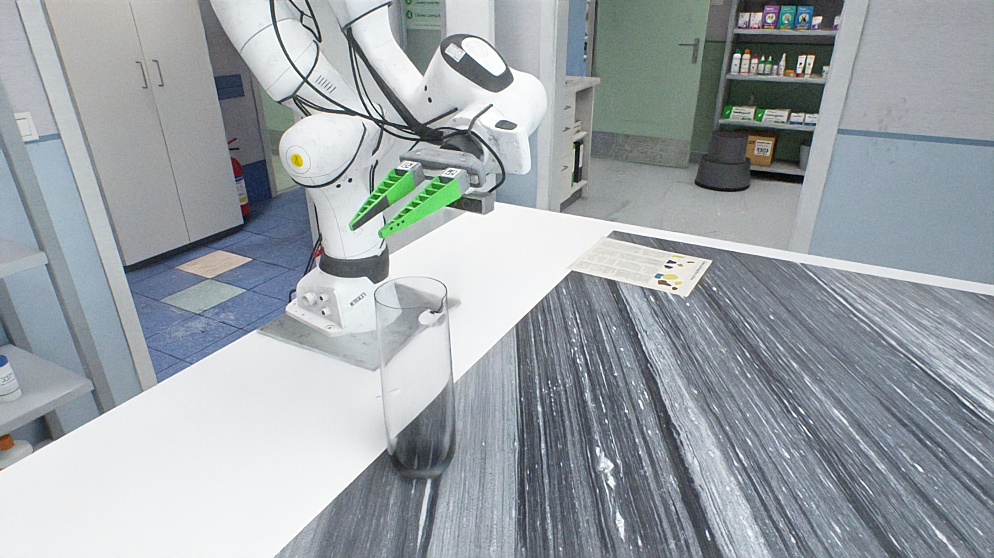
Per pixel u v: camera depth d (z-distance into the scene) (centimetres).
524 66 235.0
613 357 104.9
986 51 169.5
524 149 79.0
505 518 72.9
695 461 81.8
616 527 71.8
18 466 81.4
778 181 515.5
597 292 127.5
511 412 91.2
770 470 80.4
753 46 512.7
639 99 548.3
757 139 509.0
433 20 245.9
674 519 72.9
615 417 90.1
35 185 145.3
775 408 92.2
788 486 77.8
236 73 424.5
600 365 102.6
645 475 79.4
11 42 170.6
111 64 313.4
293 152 91.4
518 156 79.5
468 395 95.0
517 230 160.7
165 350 273.7
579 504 74.9
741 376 99.8
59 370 171.1
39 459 82.6
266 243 388.9
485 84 83.7
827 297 125.5
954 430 87.9
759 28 481.7
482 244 151.8
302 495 76.4
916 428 88.2
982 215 184.1
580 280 132.8
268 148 459.8
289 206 455.5
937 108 179.3
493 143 80.6
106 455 83.2
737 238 397.4
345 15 88.4
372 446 84.5
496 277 134.3
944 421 89.7
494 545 69.4
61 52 293.2
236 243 388.8
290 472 80.1
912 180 189.0
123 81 320.1
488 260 142.8
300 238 396.9
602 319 117.0
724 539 70.3
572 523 72.3
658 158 560.3
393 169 78.4
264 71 95.5
